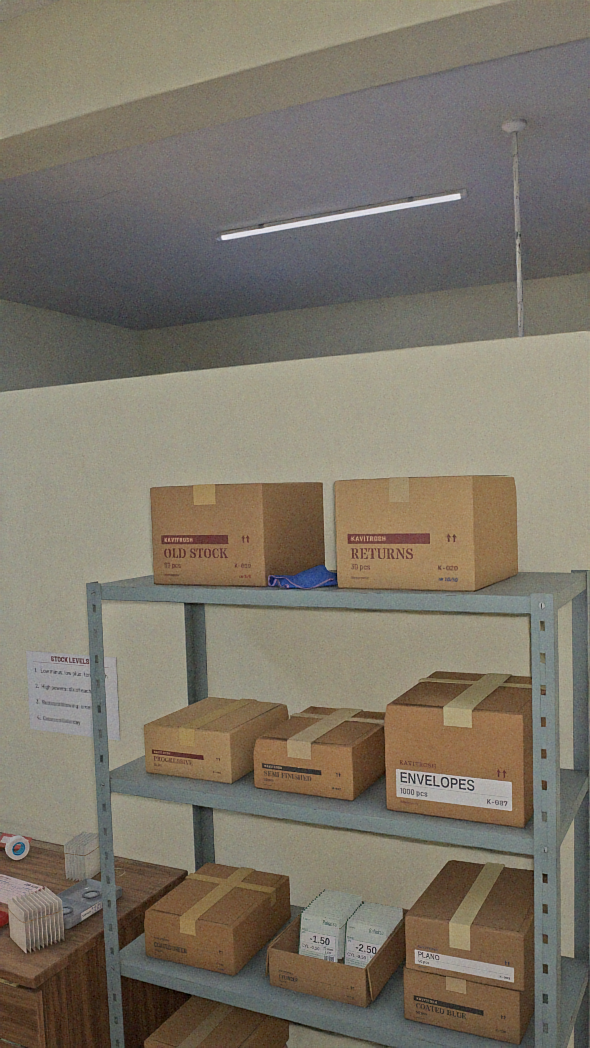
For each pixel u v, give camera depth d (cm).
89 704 224.7
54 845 230.8
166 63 199.9
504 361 174.0
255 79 196.2
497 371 174.8
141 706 217.7
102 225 399.3
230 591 160.9
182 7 197.3
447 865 172.6
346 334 589.9
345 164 333.6
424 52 185.8
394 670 187.7
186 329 645.3
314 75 195.2
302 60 188.0
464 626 180.4
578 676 170.2
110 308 580.4
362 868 193.3
